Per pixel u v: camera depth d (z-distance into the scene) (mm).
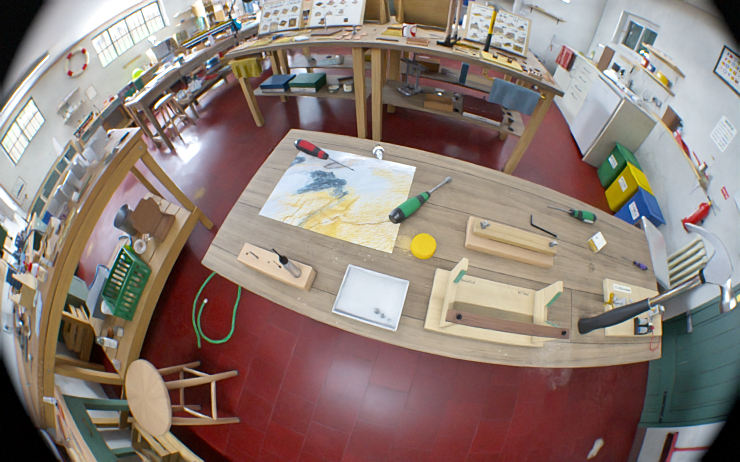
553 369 849
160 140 1730
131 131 605
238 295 1075
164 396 375
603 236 397
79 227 371
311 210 426
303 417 780
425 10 1205
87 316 674
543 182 1552
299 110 2005
